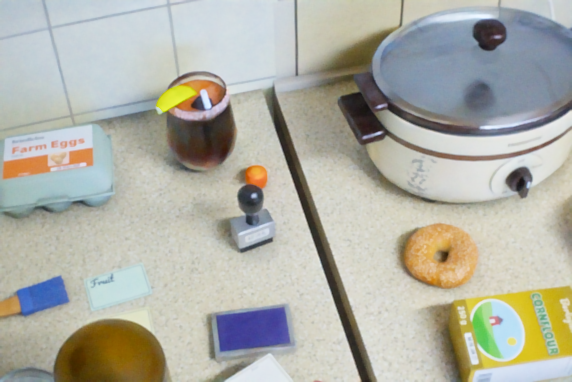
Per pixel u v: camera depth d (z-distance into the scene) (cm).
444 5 121.6
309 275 104.0
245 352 95.9
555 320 93.0
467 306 94.6
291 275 104.0
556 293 95.3
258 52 120.0
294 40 120.0
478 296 101.4
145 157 117.1
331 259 107.5
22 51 109.7
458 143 100.1
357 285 102.9
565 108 101.4
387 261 105.1
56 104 117.7
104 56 113.8
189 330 99.2
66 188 107.0
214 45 117.2
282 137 126.6
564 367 91.9
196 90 110.0
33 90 114.8
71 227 109.4
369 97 102.3
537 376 92.5
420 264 102.0
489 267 104.1
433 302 101.0
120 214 110.7
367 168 114.9
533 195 111.4
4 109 115.8
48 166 106.7
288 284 103.2
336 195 112.0
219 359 96.0
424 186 107.0
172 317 100.4
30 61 111.2
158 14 111.1
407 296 101.7
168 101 104.9
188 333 99.0
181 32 114.2
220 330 97.6
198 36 115.4
